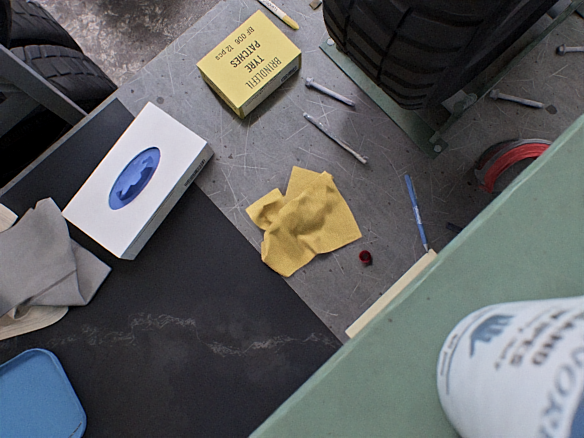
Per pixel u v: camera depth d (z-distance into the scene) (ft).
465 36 1.603
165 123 2.861
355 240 2.975
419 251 2.958
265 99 3.115
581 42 3.128
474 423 0.773
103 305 2.945
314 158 3.053
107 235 2.773
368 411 1.052
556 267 1.088
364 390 1.058
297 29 3.161
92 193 2.809
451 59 1.716
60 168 3.073
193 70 3.152
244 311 2.924
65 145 3.094
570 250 1.093
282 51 2.943
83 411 2.820
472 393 0.789
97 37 6.308
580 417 0.446
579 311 0.635
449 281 1.088
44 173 3.070
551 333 0.630
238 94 2.909
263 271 2.956
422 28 1.639
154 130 2.856
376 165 3.039
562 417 0.498
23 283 2.836
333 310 2.917
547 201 1.109
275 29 2.964
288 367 2.873
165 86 3.140
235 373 2.874
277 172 3.045
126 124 3.106
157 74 3.153
